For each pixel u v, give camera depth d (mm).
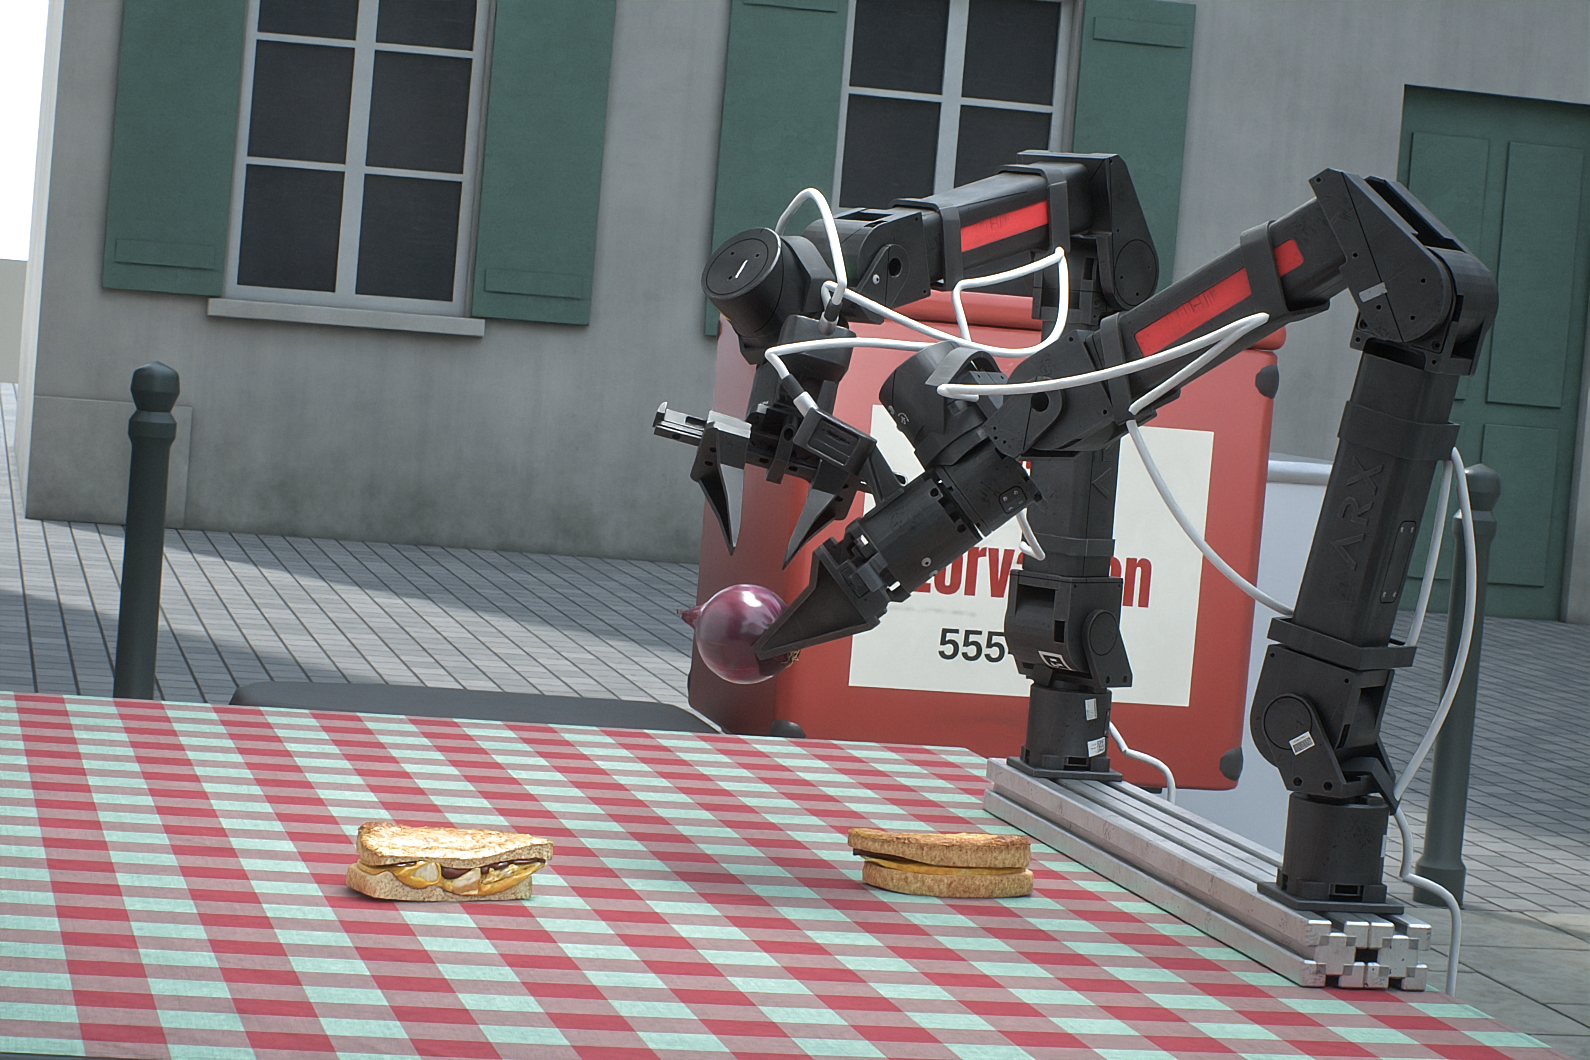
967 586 3580
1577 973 7428
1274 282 2298
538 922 2256
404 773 2852
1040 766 2829
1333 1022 2140
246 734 2996
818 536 3548
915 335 3551
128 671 7589
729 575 3817
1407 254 2240
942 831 2786
